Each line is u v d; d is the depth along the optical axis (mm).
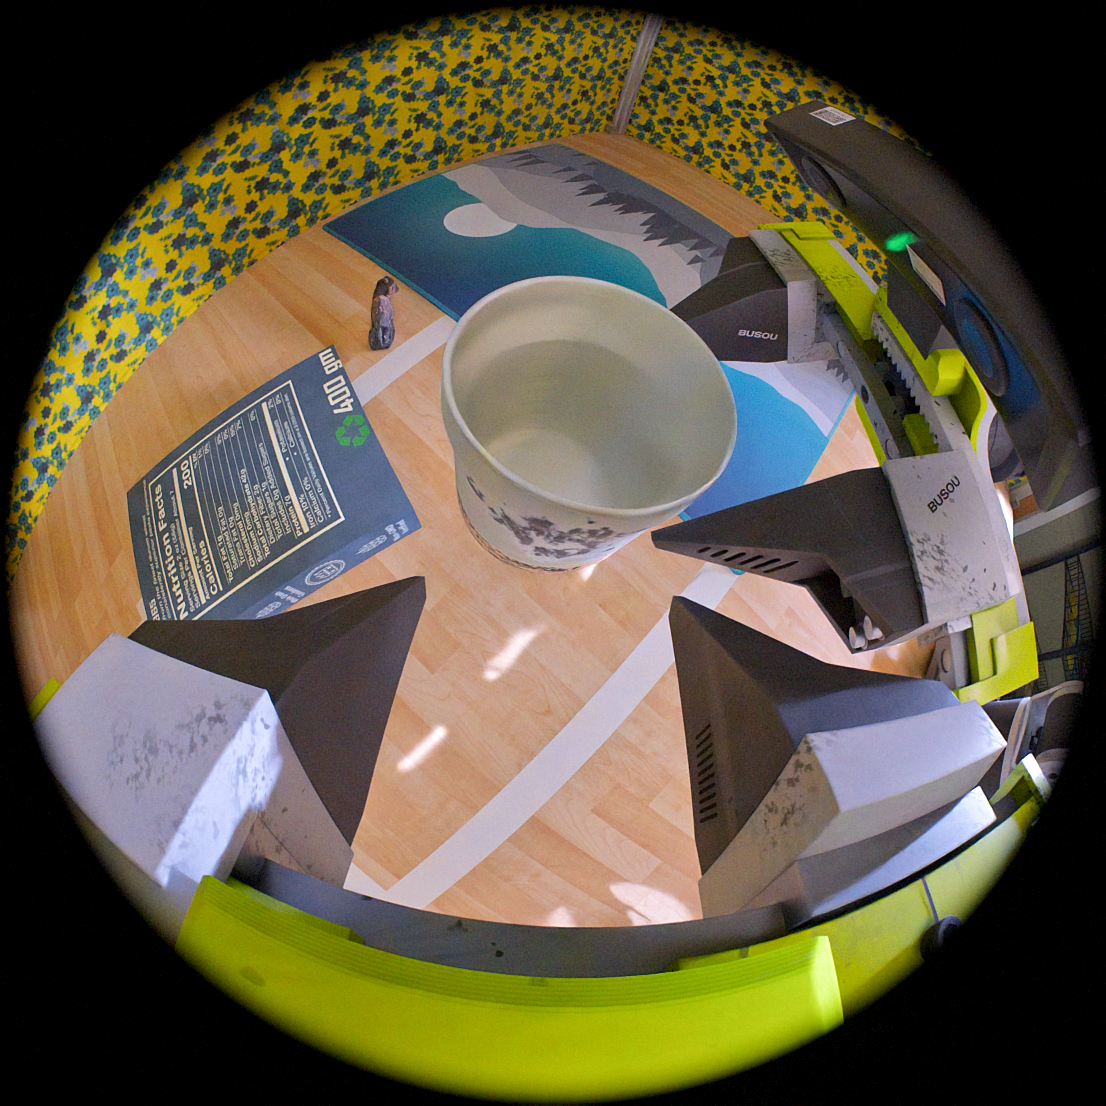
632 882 210
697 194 411
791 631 266
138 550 179
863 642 86
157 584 177
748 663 59
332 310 279
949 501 65
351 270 293
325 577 221
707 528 100
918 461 71
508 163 369
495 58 217
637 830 220
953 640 68
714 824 55
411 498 251
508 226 327
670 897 209
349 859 53
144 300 195
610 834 218
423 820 205
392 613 79
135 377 238
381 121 236
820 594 100
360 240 302
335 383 225
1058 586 574
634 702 240
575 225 340
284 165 208
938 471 68
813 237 114
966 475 64
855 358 100
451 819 208
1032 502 587
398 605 82
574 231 336
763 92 249
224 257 247
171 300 227
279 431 213
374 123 233
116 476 216
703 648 75
